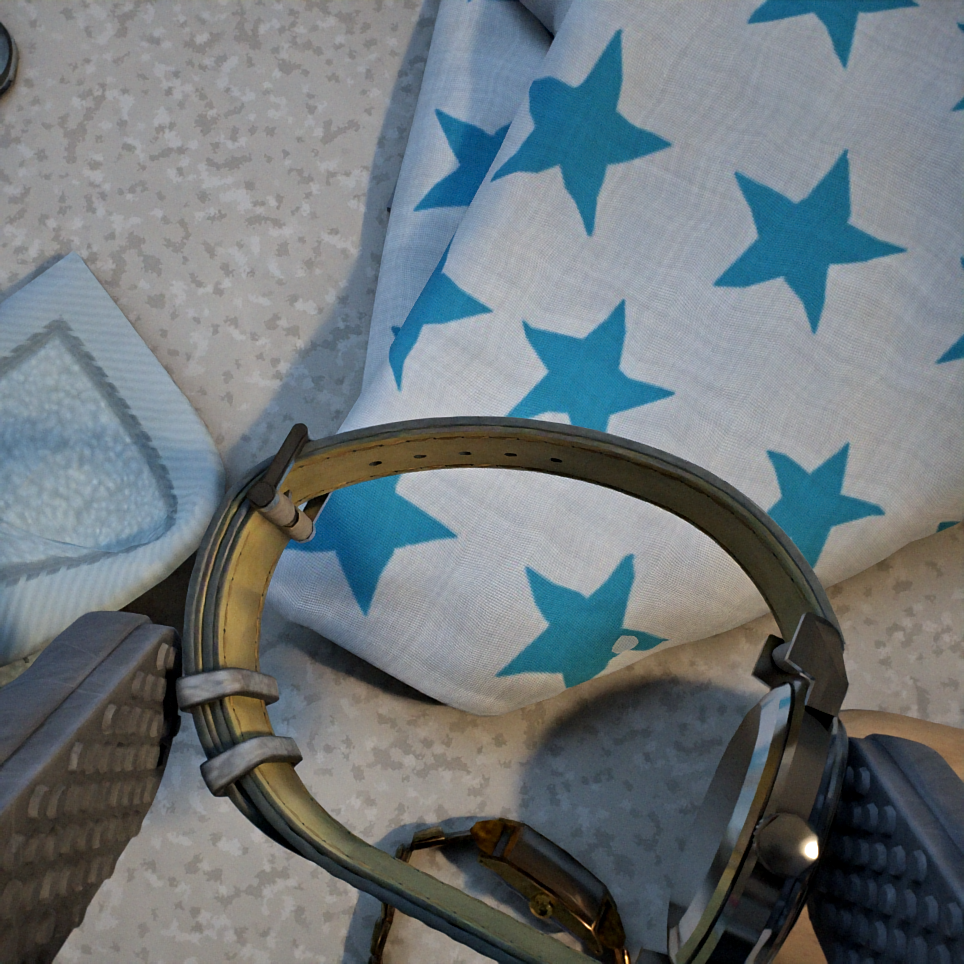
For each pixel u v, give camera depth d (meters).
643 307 0.211
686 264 0.209
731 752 0.136
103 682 0.113
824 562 0.212
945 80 0.203
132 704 0.119
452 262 0.213
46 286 0.231
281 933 0.218
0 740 0.097
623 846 0.221
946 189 0.200
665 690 0.225
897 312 0.202
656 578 0.206
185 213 0.239
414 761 0.223
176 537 0.208
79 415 0.226
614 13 0.208
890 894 0.111
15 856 0.090
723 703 0.225
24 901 0.095
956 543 0.230
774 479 0.206
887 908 0.111
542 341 0.212
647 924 0.219
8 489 0.222
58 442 0.225
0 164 0.240
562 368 0.211
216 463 0.216
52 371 0.228
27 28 0.244
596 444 0.131
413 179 0.229
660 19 0.207
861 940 0.116
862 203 0.202
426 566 0.205
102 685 0.112
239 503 0.134
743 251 0.206
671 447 0.206
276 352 0.235
